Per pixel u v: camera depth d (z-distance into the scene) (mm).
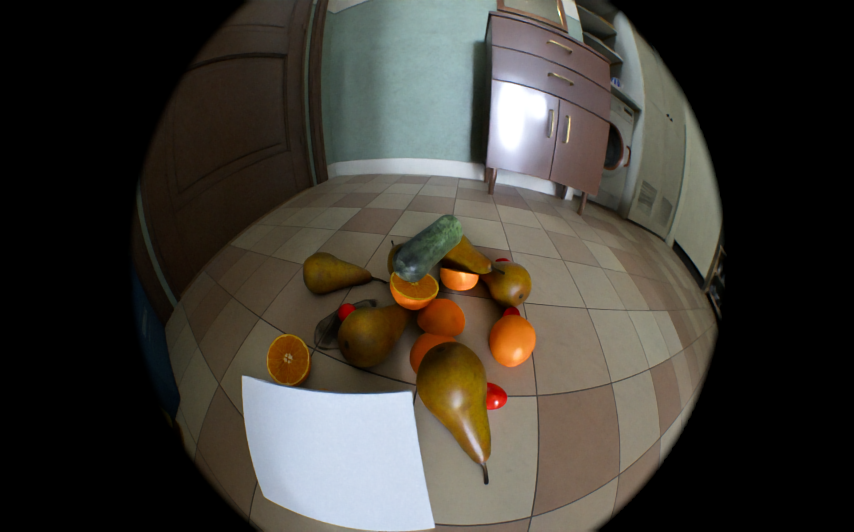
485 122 731
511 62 429
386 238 480
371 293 331
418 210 625
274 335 237
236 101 288
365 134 995
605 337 229
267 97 442
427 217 582
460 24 513
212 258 390
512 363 214
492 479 110
